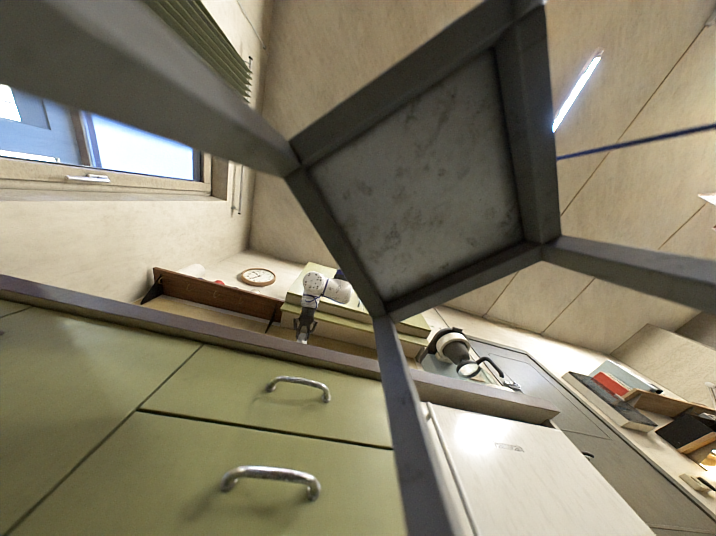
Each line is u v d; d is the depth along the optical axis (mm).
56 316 356
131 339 363
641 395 1670
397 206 282
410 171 262
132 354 340
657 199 2051
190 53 87
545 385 1629
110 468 223
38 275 675
